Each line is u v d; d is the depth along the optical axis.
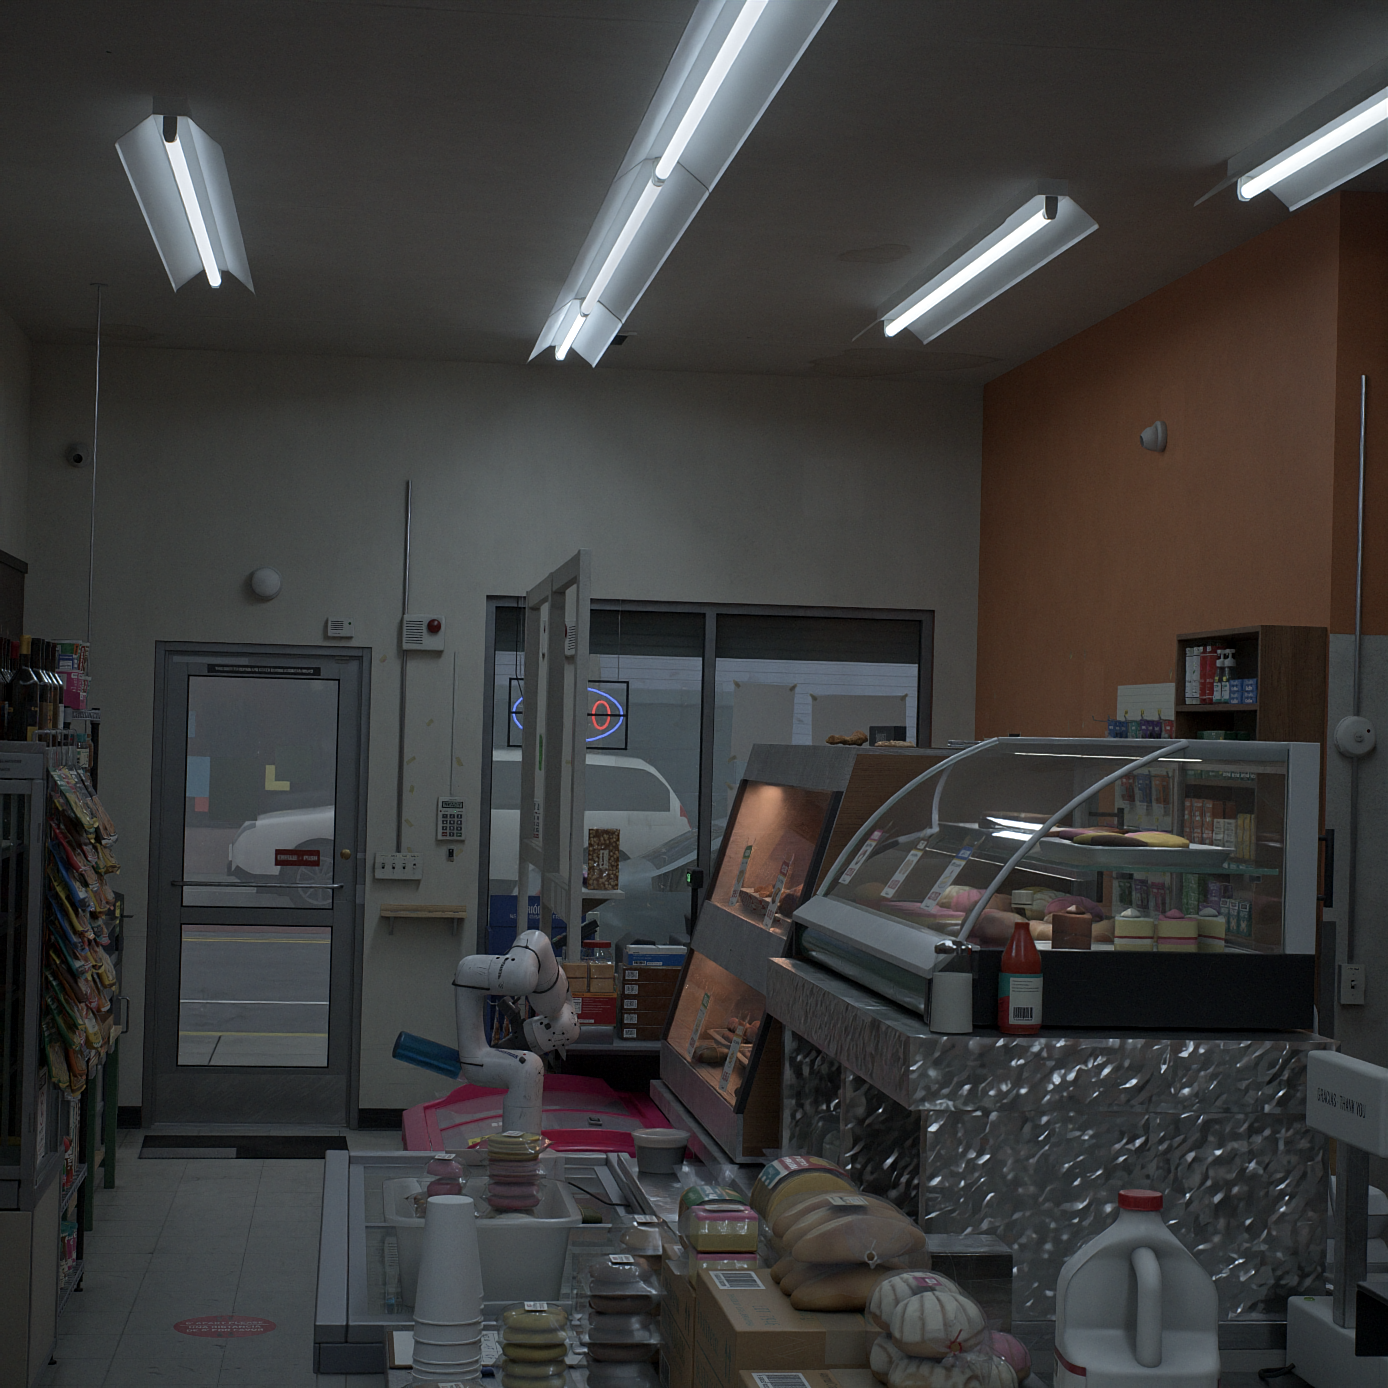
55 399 11.820
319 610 11.957
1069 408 10.839
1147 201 8.124
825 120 7.179
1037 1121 3.829
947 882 4.206
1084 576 10.543
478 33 6.382
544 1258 4.409
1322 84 6.649
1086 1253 2.619
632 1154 6.127
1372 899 7.879
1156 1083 3.841
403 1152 5.956
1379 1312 1.042
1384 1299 1.014
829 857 5.150
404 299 10.354
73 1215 9.717
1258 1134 3.871
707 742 12.223
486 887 12.090
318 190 8.298
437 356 11.905
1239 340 8.757
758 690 12.291
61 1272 7.949
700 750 12.250
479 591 12.048
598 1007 6.914
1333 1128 3.666
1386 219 7.903
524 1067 5.462
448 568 12.032
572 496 12.105
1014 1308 3.820
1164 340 9.578
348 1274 4.778
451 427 12.039
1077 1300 2.600
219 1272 8.776
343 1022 12.040
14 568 11.425
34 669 7.053
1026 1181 3.826
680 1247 3.824
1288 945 3.982
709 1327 3.338
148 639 11.862
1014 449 11.732
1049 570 11.079
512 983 5.421
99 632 11.835
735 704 12.277
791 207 8.363
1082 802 3.956
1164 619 9.483
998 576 11.958
